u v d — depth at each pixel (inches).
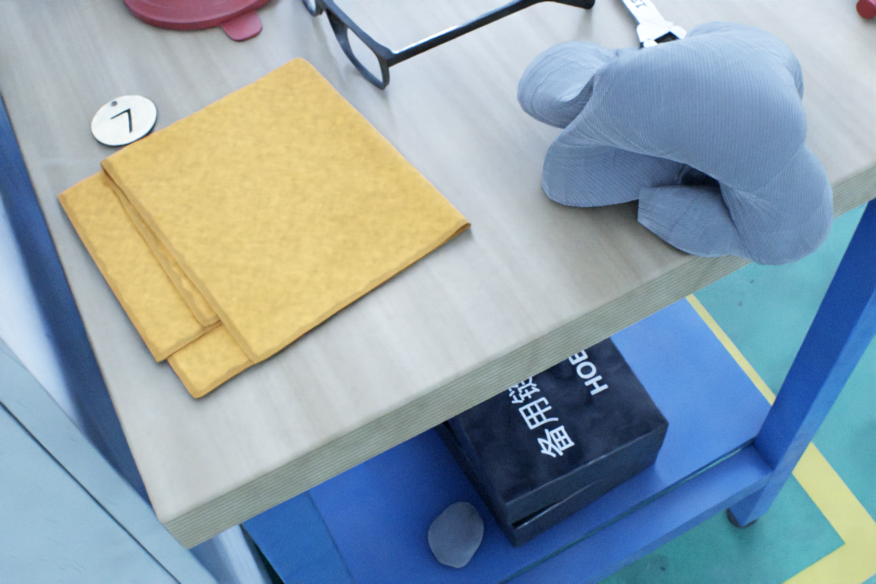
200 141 21.15
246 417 17.69
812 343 34.12
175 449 17.45
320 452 17.52
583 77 18.58
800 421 37.39
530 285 18.73
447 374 17.85
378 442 18.32
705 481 41.37
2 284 17.46
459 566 39.52
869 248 28.74
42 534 20.54
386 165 20.28
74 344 22.39
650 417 37.55
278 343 18.35
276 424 17.57
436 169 20.43
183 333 18.58
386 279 18.94
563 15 22.65
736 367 43.62
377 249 19.32
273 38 22.99
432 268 19.11
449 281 18.92
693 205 17.98
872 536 47.51
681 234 18.45
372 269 19.10
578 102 17.81
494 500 37.93
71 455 18.85
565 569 39.85
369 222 19.60
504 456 37.18
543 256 19.06
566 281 18.72
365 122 20.98
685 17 22.34
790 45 21.64
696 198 17.94
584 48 19.63
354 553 40.43
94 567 22.76
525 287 18.72
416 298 18.77
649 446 38.30
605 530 40.60
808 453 50.17
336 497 41.82
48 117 22.22
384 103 21.56
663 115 16.12
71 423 18.09
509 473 36.79
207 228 19.83
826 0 22.35
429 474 42.07
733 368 43.60
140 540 22.82
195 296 18.95
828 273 55.94
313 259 19.22
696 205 17.96
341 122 21.05
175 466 17.27
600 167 18.86
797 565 47.12
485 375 18.33
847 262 30.09
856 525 47.89
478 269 19.02
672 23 21.90
